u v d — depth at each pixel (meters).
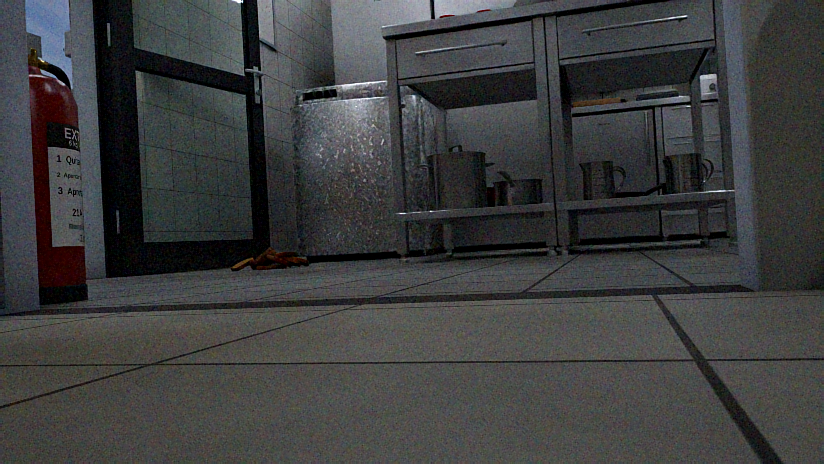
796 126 0.688
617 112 4.407
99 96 2.992
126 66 3.000
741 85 0.716
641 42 2.365
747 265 0.743
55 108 1.216
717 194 2.299
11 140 1.032
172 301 1.077
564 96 3.189
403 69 2.600
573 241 3.177
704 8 2.310
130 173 2.987
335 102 3.747
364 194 3.717
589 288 0.862
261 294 1.128
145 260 3.029
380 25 4.683
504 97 3.098
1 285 0.925
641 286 0.847
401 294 0.945
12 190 1.028
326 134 3.757
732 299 0.635
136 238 2.994
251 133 3.671
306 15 5.020
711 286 0.789
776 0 0.694
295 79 4.775
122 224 2.967
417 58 2.585
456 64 2.544
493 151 4.470
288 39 4.705
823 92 0.682
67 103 1.241
